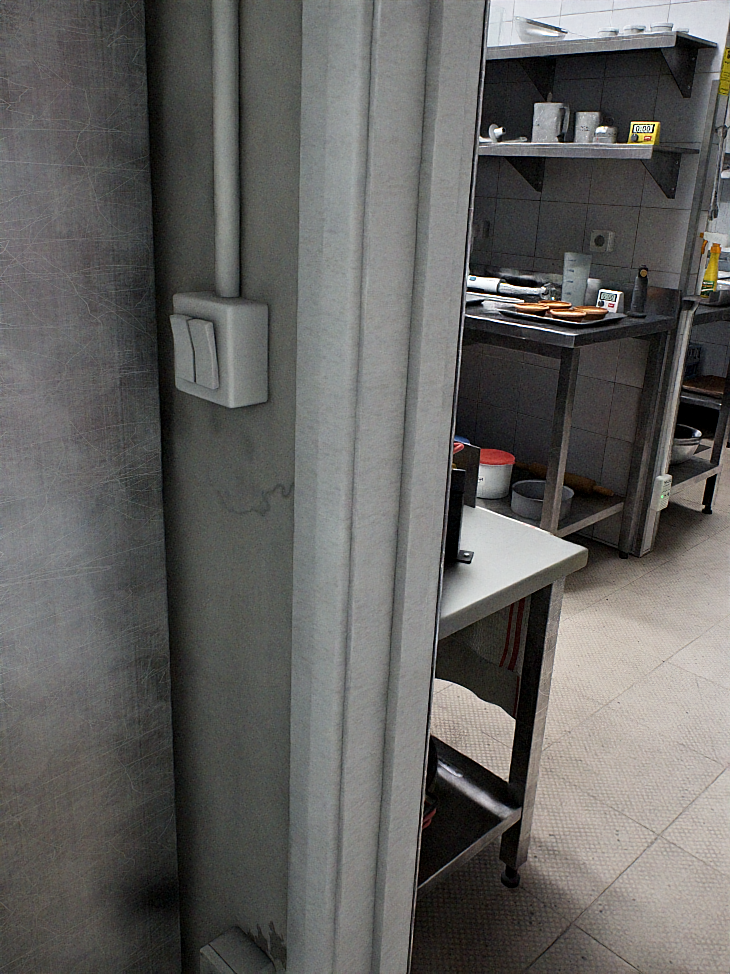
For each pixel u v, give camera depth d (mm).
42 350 641
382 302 579
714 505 3679
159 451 739
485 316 2664
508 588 1299
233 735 821
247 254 651
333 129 540
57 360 651
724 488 3894
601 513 2951
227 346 629
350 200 546
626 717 2184
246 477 714
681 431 3554
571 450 3241
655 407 2930
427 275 585
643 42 2465
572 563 1420
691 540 3302
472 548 1428
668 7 2650
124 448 713
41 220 614
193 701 865
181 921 1000
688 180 2716
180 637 856
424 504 653
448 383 653
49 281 630
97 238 647
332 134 541
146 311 693
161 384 781
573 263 3070
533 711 1499
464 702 2216
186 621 841
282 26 573
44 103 593
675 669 2412
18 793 732
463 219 614
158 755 834
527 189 3143
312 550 645
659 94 2726
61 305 641
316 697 683
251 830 834
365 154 541
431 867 1420
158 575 774
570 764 1998
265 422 679
